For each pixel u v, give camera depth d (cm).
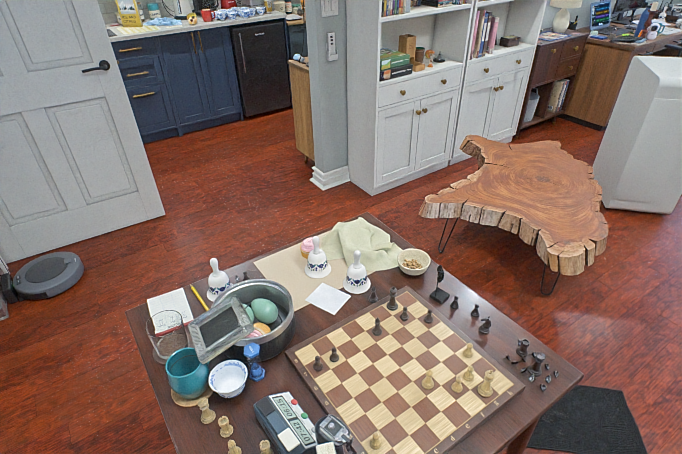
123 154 257.8
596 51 366.5
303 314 117.3
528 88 347.6
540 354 97.6
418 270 124.6
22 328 212.7
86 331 210.5
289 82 431.9
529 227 209.0
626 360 192.0
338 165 315.7
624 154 268.4
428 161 321.1
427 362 101.8
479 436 89.3
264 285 114.2
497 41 338.1
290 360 103.2
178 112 383.7
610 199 281.0
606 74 366.4
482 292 227.6
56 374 190.9
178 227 279.7
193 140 388.1
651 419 169.7
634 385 181.9
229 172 338.6
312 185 320.3
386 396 94.8
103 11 363.0
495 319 114.7
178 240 268.5
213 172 339.0
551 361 103.8
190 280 238.8
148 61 350.4
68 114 231.7
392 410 92.1
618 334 203.8
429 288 124.6
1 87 210.3
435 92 289.7
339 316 116.5
